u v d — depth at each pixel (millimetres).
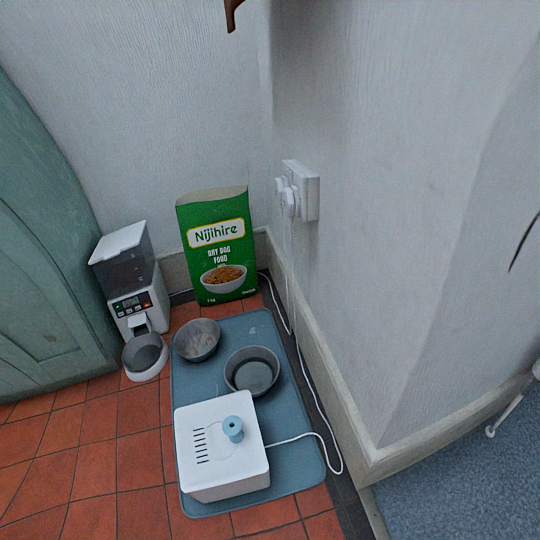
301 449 665
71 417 695
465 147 161
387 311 358
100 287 739
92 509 535
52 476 577
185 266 999
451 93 158
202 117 666
